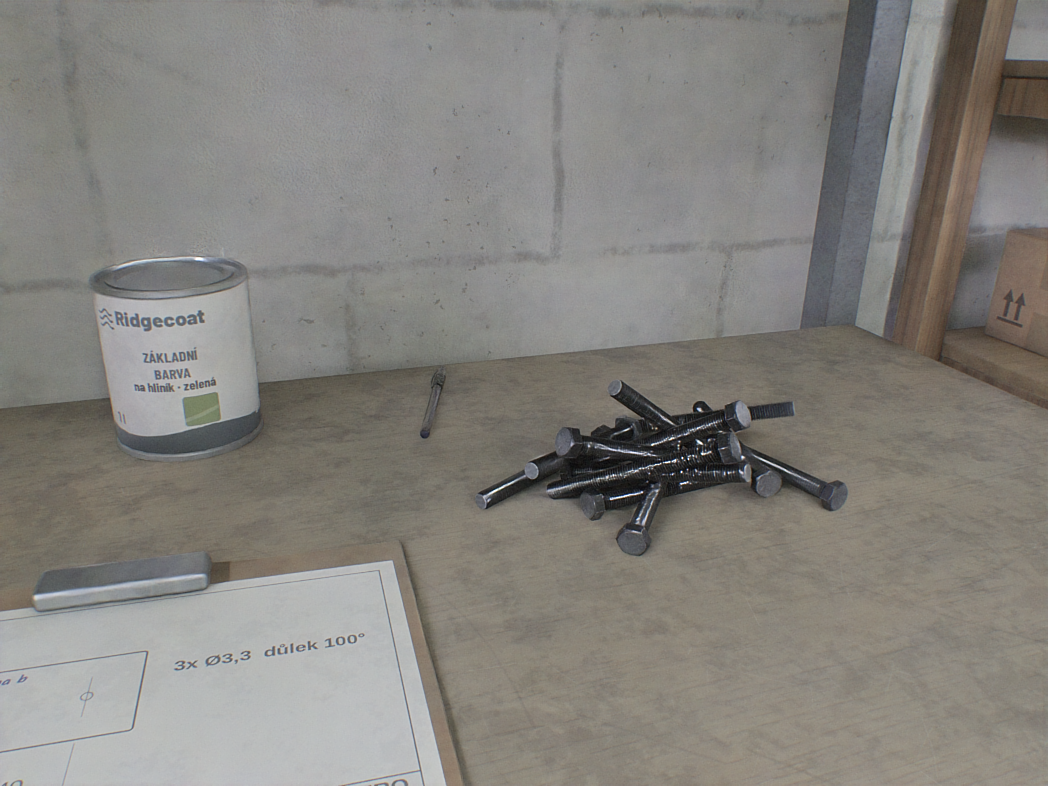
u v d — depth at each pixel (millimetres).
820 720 406
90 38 728
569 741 390
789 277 1063
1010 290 1091
